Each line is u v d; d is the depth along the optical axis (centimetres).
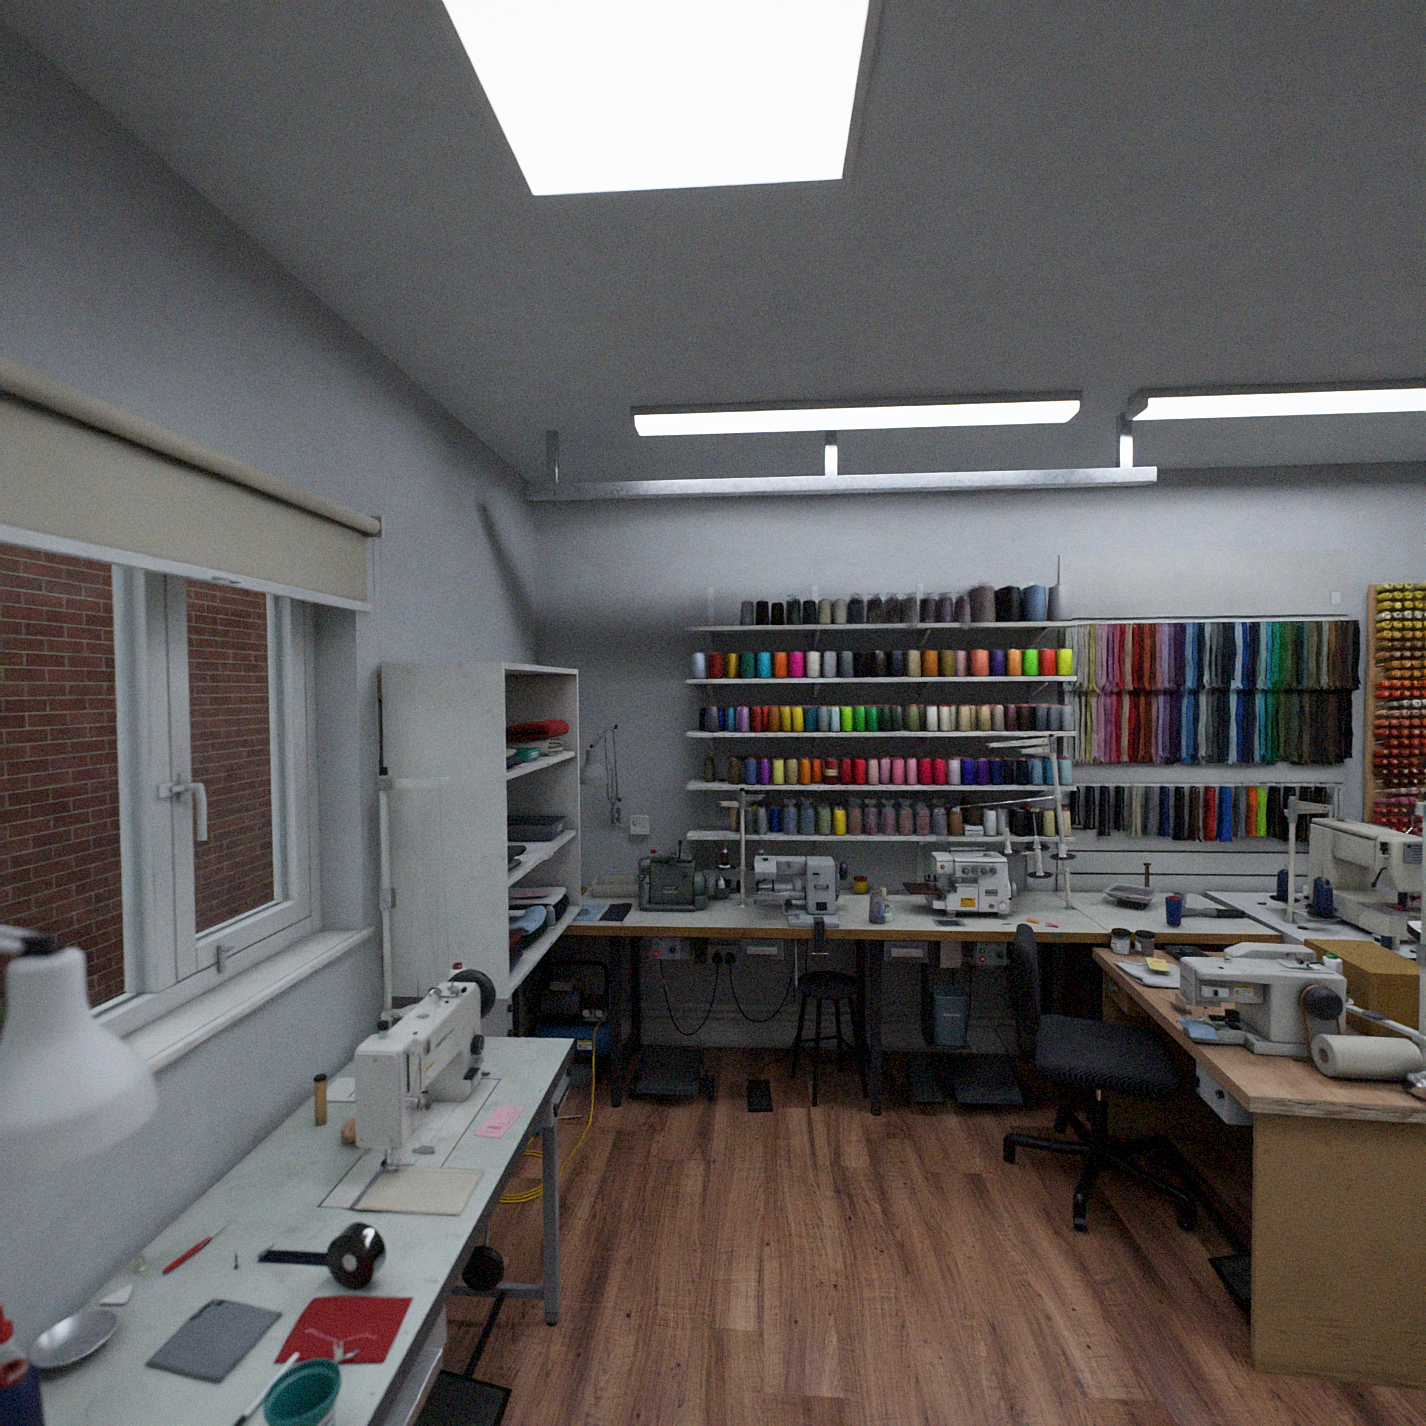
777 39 115.0
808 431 294.0
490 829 216.1
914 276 183.6
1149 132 136.5
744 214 159.1
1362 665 345.8
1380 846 280.3
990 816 336.1
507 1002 296.6
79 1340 114.4
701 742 367.9
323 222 160.8
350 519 195.1
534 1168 277.1
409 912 218.5
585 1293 219.7
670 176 145.5
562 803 302.4
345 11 111.0
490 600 310.2
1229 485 347.4
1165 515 349.8
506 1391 180.8
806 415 260.4
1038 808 357.8
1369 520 343.7
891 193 152.7
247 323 164.6
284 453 177.0
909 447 314.7
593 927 310.0
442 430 264.6
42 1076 60.5
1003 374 241.7
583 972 375.5
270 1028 170.9
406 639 236.9
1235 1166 275.4
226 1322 117.3
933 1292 219.1
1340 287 190.6
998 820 341.7
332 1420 98.3
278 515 171.7
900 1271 227.1
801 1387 189.8
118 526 129.1
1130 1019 292.5
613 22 111.9
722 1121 306.1
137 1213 134.6
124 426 126.1
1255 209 159.0
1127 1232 242.6
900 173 146.8
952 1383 190.6
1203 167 145.9
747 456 325.1
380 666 220.7
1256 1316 193.0
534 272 180.5
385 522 224.2
